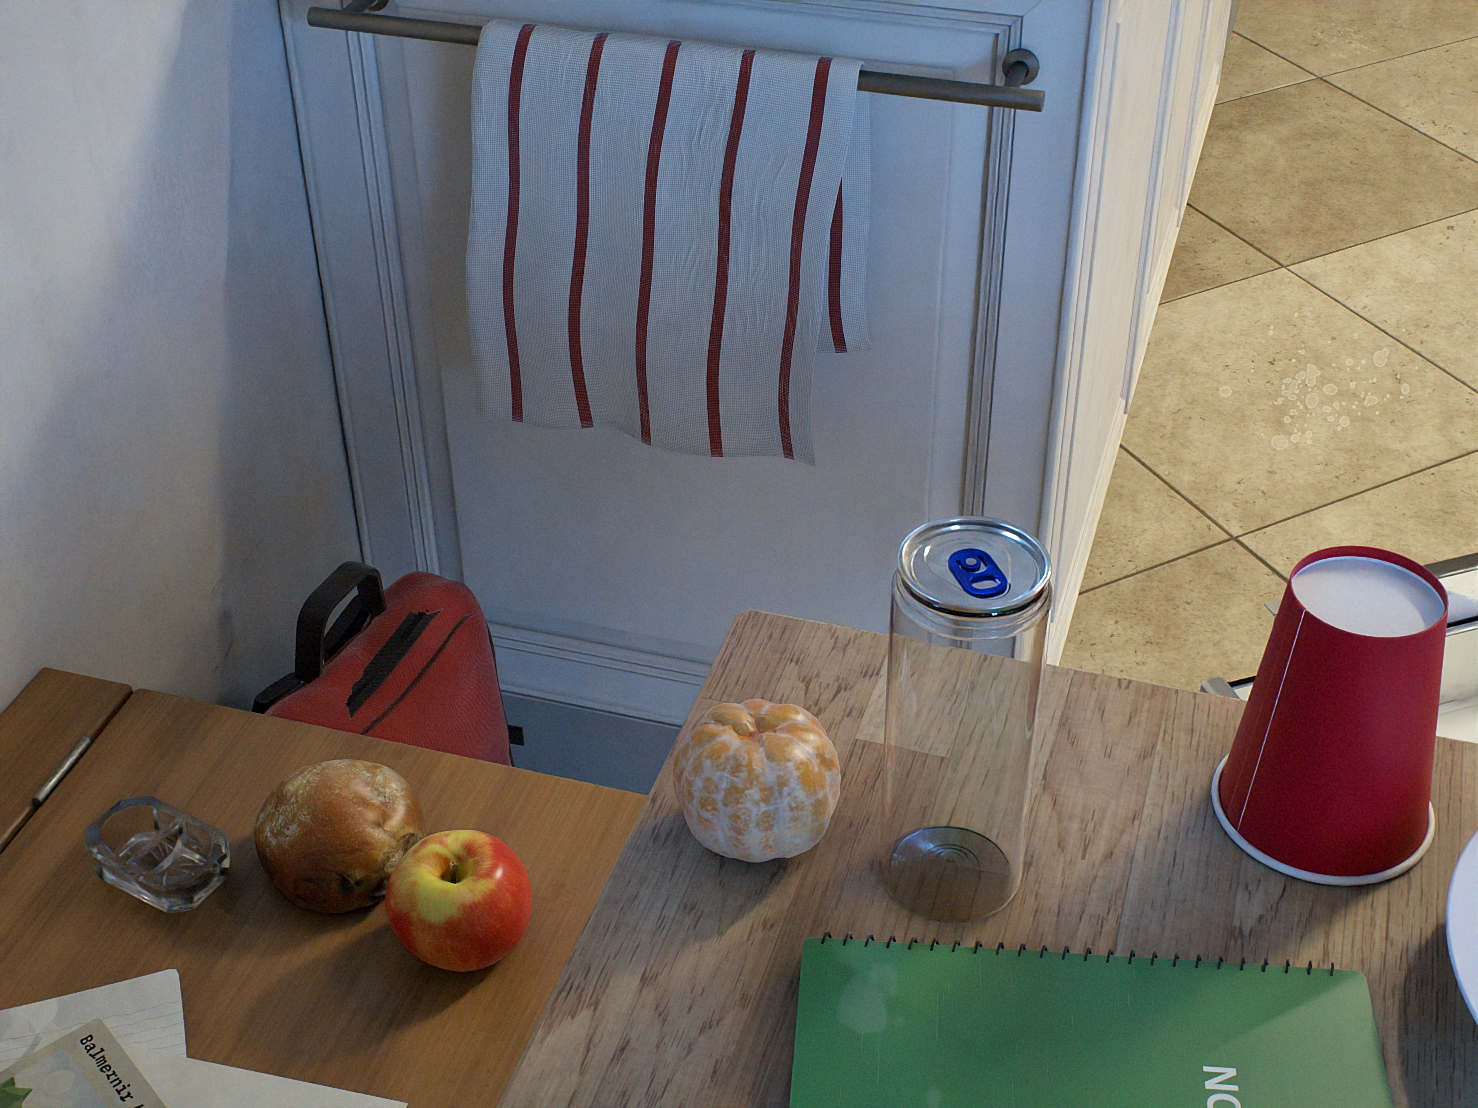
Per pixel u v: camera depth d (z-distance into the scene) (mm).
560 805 1272
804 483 1659
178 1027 1132
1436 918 788
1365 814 786
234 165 1523
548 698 1895
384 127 1590
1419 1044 739
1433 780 850
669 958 776
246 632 1672
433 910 1118
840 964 757
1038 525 1614
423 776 1294
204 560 1583
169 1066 1110
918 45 1413
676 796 810
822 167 1399
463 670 1552
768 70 1378
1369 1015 735
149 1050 1119
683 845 824
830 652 921
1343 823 789
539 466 1734
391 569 1865
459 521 1799
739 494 1686
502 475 1752
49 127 1293
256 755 1312
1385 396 2483
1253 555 2232
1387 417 2446
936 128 1437
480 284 1547
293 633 1757
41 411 1338
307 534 1750
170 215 1449
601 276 1509
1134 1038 728
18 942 1185
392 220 1635
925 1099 707
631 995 762
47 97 1285
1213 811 836
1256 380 2516
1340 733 770
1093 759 862
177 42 1419
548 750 1936
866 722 883
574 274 1512
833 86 1367
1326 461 2373
